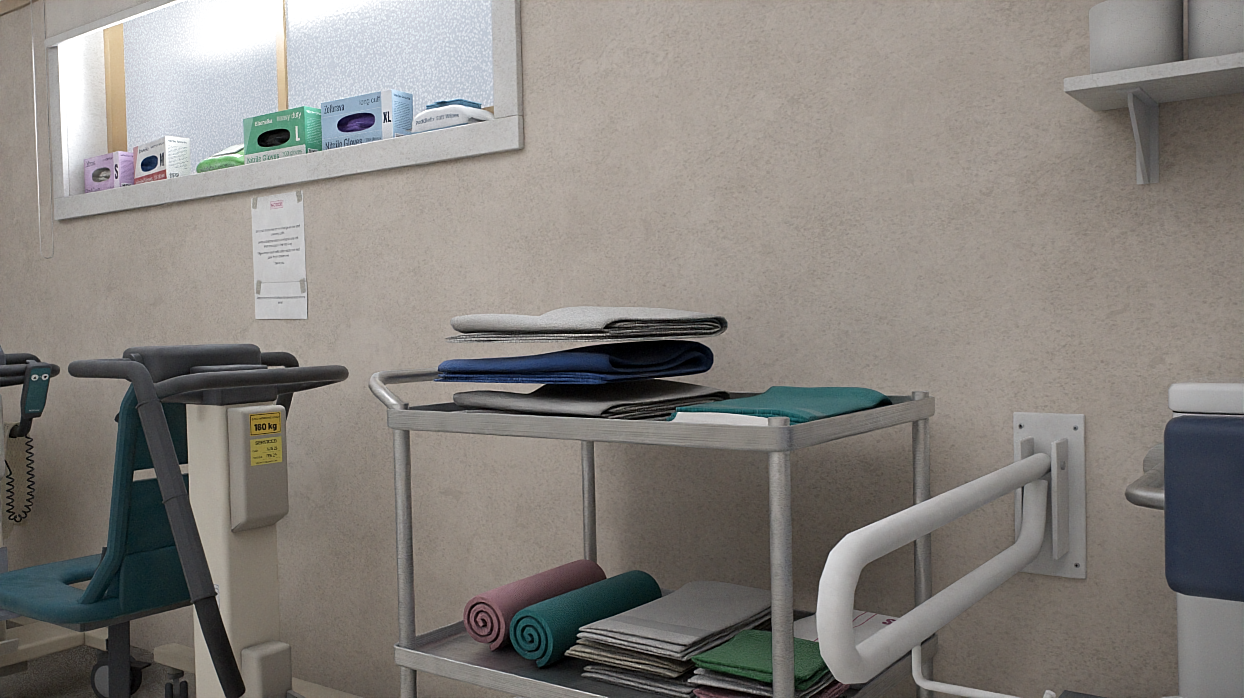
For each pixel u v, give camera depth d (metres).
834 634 0.926
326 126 2.517
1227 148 1.398
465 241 2.230
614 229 1.998
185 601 2.370
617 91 1.982
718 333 1.653
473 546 2.249
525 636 1.524
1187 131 1.425
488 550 2.223
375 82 2.577
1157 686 1.471
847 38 1.708
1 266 3.492
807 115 1.754
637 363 1.503
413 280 2.328
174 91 3.155
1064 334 1.527
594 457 2.046
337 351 2.491
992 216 1.582
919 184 1.646
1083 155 1.503
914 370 1.661
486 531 2.224
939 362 1.637
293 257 2.574
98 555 2.587
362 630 2.473
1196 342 1.427
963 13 1.596
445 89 2.437
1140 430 1.472
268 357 2.299
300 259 2.559
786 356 1.793
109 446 3.123
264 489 2.029
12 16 3.384
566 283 2.072
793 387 1.650
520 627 1.530
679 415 1.376
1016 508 1.568
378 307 2.400
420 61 2.482
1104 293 1.493
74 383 3.233
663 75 1.920
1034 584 1.565
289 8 2.764
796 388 1.641
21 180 3.388
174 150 2.918
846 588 0.931
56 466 3.319
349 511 2.486
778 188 1.791
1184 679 1.302
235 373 1.928
